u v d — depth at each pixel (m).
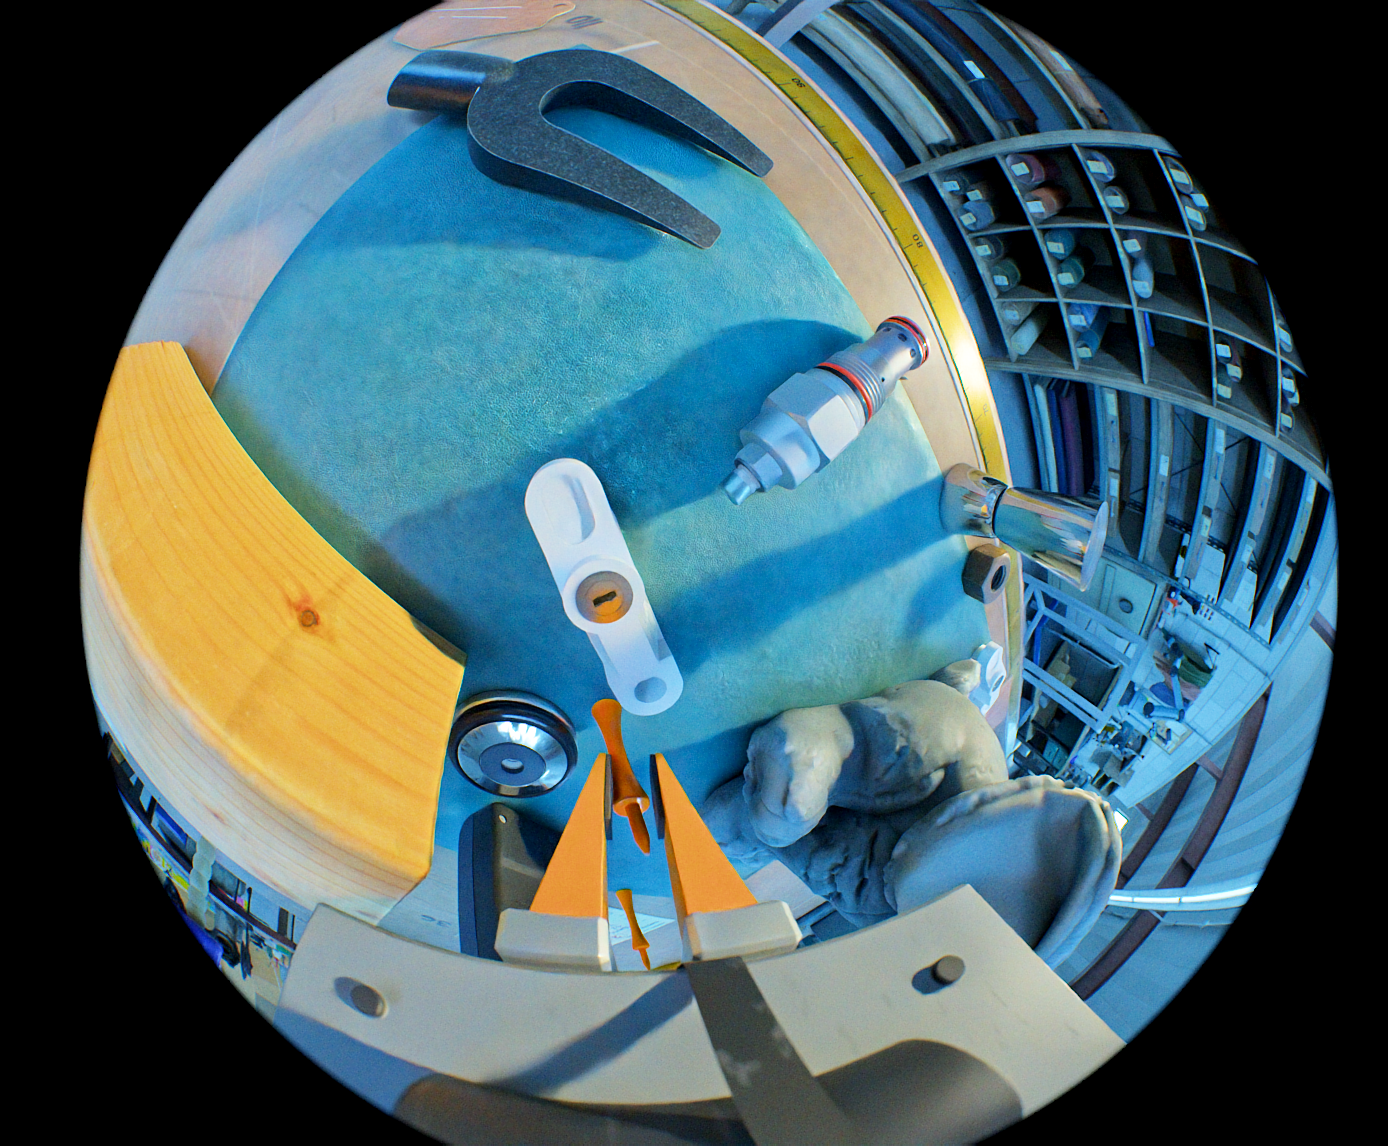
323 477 0.083
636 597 0.113
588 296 0.097
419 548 0.106
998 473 0.196
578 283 0.094
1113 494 1.165
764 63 0.061
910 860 0.110
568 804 0.171
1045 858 0.086
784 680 0.187
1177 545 1.013
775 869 0.299
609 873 0.211
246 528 0.054
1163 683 1.456
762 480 0.118
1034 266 0.886
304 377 0.067
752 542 0.150
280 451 0.071
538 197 0.075
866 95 0.586
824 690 0.203
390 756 0.064
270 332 0.051
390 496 0.096
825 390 0.109
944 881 0.099
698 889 0.066
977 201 0.697
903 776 0.145
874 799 0.150
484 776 0.130
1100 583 1.484
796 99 0.075
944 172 0.686
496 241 0.078
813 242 0.110
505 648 0.130
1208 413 0.378
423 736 0.078
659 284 0.102
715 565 0.148
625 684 0.131
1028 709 2.694
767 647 0.174
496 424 0.102
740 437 0.126
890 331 0.116
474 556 0.115
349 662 0.071
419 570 0.108
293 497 0.079
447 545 0.110
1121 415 1.023
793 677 0.189
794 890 0.356
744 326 0.117
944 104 0.460
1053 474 1.466
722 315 0.113
